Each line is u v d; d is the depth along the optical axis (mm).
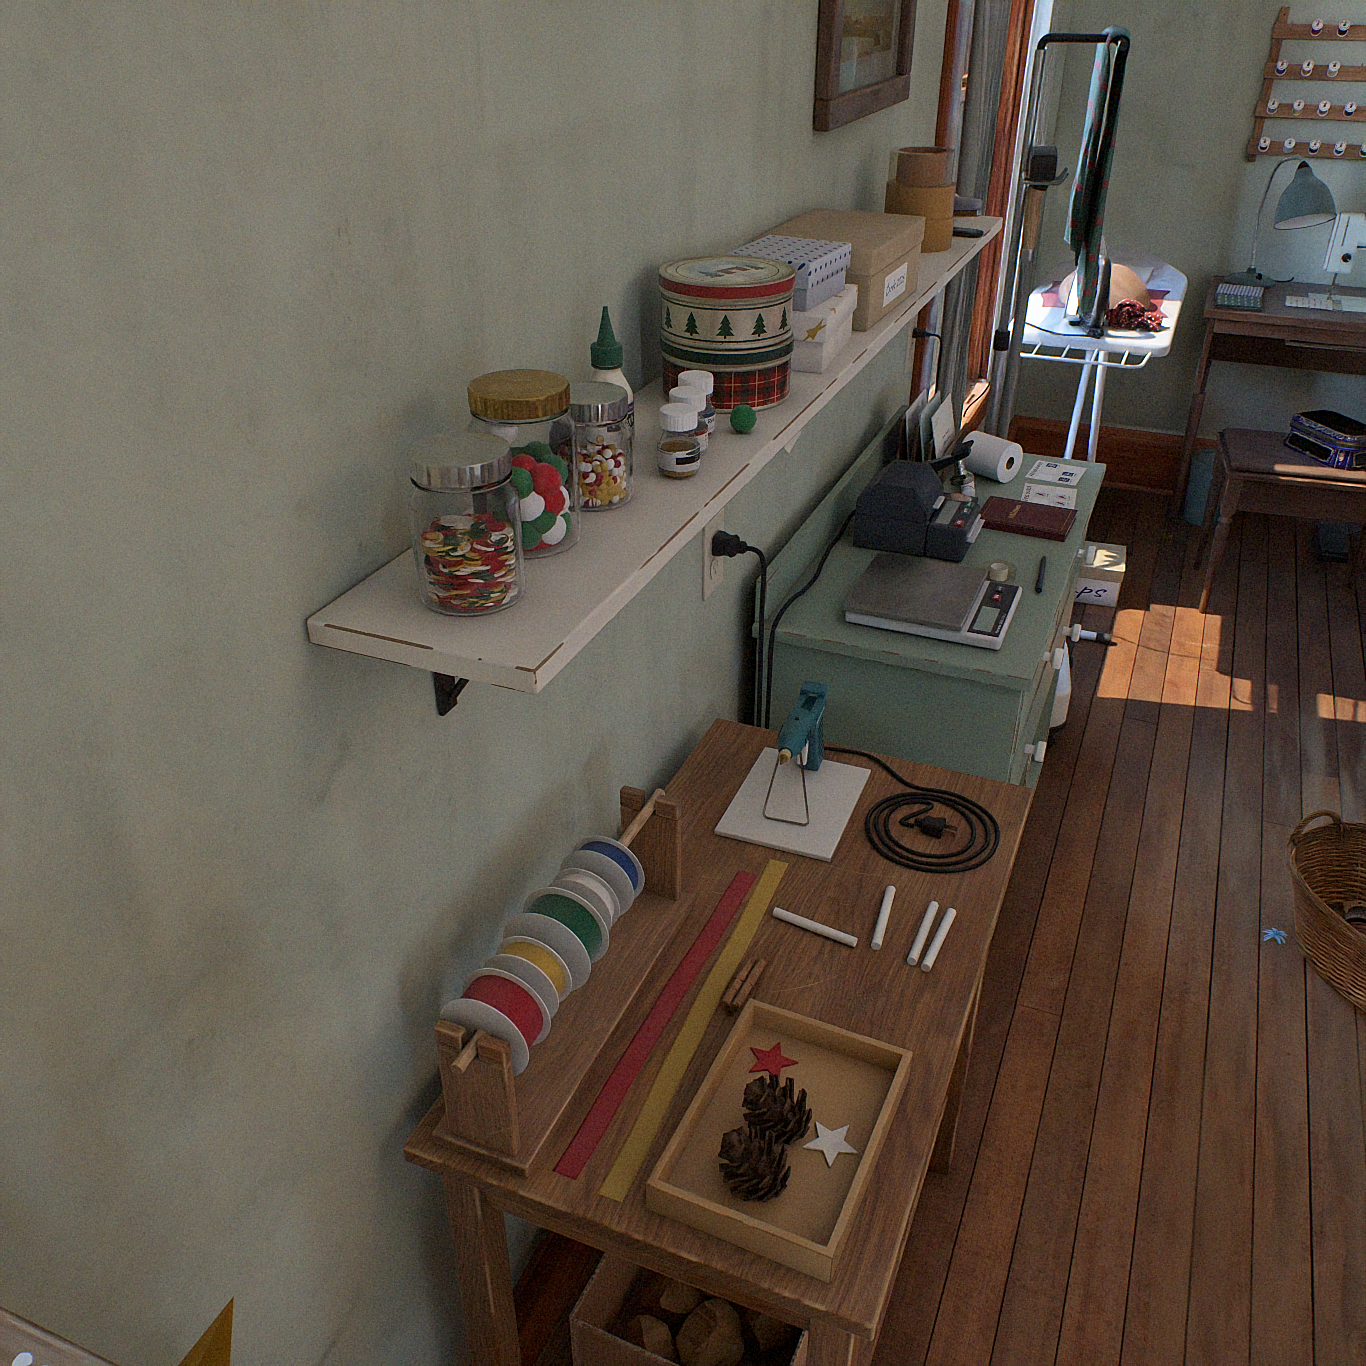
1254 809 2765
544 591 928
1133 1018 2225
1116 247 3757
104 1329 846
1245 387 4115
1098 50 2421
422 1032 1190
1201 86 3757
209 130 720
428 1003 1190
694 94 1338
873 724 1855
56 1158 772
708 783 1621
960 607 1802
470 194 981
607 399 1017
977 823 1547
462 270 992
